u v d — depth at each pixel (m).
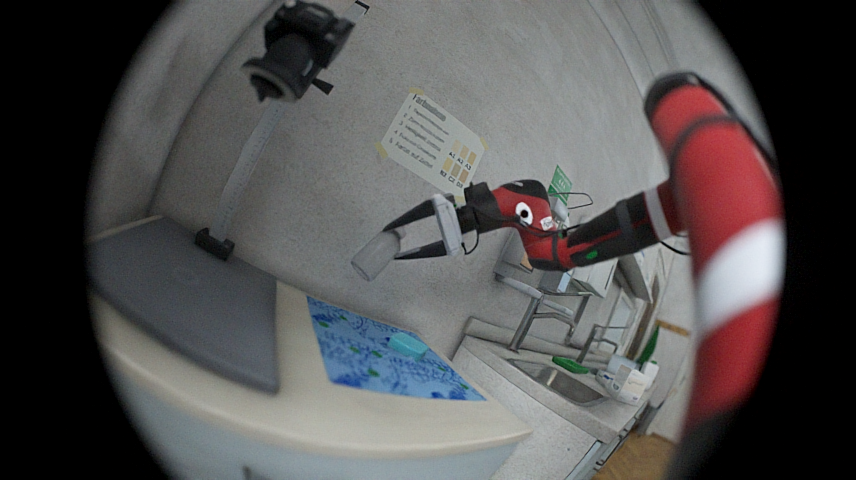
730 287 0.060
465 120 0.782
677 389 2.480
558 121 1.008
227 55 0.395
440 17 0.664
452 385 0.515
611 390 0.756
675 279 3.156
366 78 0.611
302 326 0.443
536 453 0.507
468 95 0.771
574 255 0.463
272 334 0.313
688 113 0.122
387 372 0.446
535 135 0.945
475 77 0.771
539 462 0.484
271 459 0.181
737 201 0.064
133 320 0.121
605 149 1.267
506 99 0.848
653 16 0.874
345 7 0.519
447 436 0.314
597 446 0.400
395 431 0.282
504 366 0.730
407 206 0.741
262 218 0.554
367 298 0.729
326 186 0.623
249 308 0.333
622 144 1.406
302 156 0.578
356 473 0.240
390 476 0.268
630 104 1.480
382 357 0.502
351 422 0.259
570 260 0.478
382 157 0.679
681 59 1.010
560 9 0.947
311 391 0.278
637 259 1.295
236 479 0.153
